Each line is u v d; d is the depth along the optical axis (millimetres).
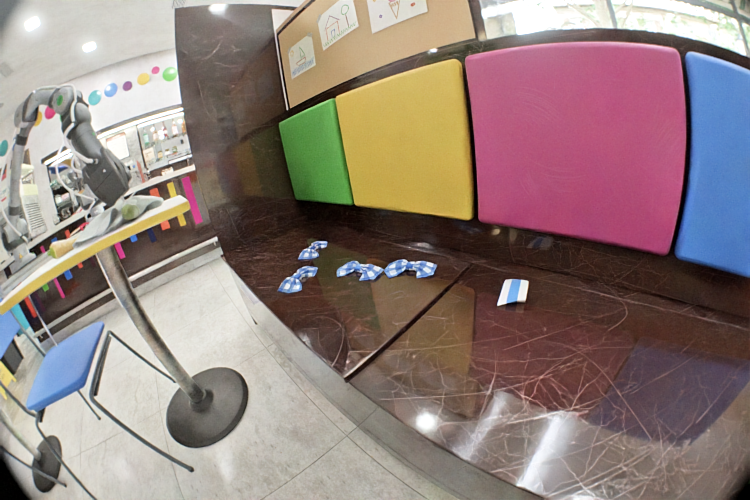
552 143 413
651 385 212
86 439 390
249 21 849
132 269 1608
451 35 504
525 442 230
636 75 240
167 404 716
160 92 2753
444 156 599
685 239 265
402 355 416
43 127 1266
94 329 504
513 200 520
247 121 1004
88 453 333
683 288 302
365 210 959
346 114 768
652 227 316
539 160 445
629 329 323
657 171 279
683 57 160
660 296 353
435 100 549
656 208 300
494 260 649
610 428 194
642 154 291
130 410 637
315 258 838
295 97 1044
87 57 1337
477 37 468
